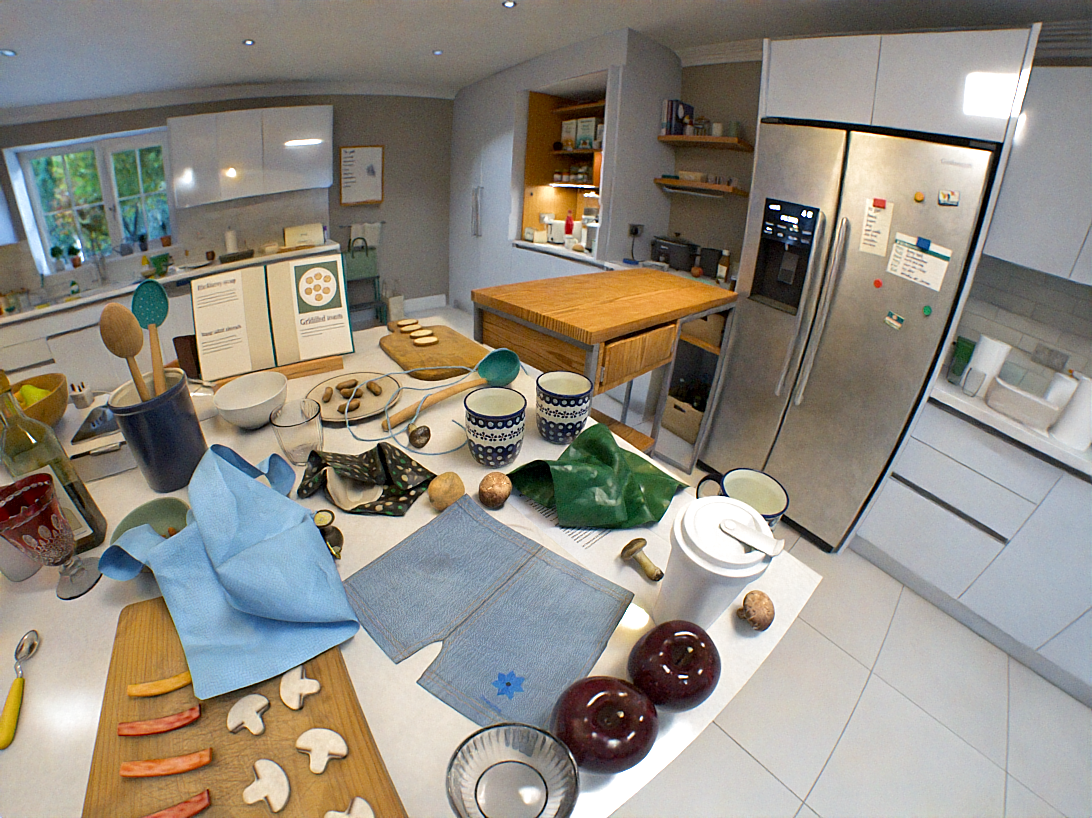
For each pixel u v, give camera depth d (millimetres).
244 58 1765
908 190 915
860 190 1060
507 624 365
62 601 259
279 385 690
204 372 728
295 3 1273
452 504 495
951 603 1090
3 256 1618
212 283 722
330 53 2022
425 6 1534
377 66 2450
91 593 281
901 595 1238
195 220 2611
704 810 687
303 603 288
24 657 190
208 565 310
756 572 269
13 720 148
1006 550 875
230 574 248
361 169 3347
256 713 222
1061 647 682
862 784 653
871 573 1376
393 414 709
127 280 2361
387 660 317
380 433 654
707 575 277
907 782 619
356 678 294
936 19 815
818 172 1169
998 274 1059
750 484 462
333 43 1862
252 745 201
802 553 1536
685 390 2602
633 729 209
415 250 4091
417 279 4255
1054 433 768
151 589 314
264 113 2348
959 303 918
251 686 244
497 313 1227
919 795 579
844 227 1122
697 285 1643
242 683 230
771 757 790
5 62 869
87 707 186
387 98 3132
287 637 288
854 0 918
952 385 1111
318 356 860
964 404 972
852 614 1205
